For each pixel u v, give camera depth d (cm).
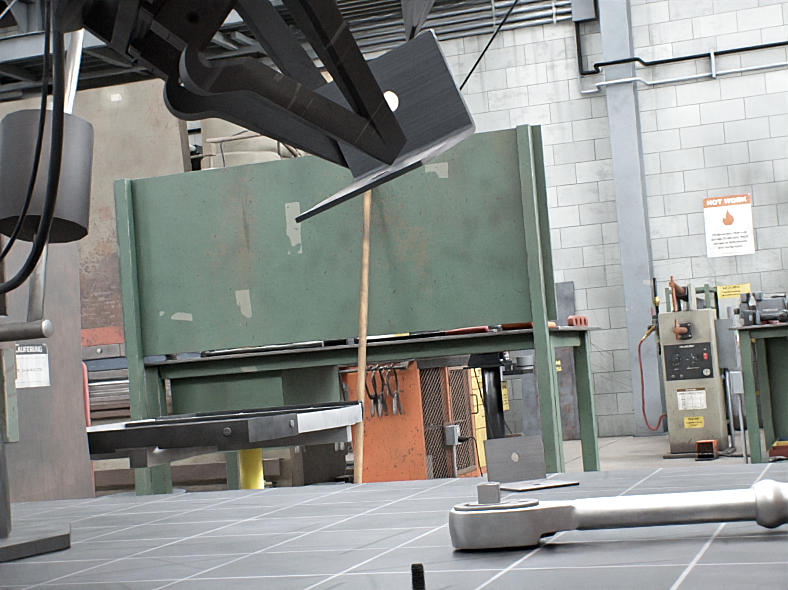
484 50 1360.1
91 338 936.1
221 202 457.8
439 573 65.7
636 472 110.9
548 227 422.1
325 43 42.8
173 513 107.7
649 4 1320.7
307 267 447.3
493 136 428.5
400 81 47.6
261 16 49.3
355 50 43.3
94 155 939.7
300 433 256.1
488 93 1369.2
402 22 1393.4
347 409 253.2
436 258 433.3
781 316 670.6
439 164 433.8
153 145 925.5
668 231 1308.9
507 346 433.2
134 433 222.4
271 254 451.5
